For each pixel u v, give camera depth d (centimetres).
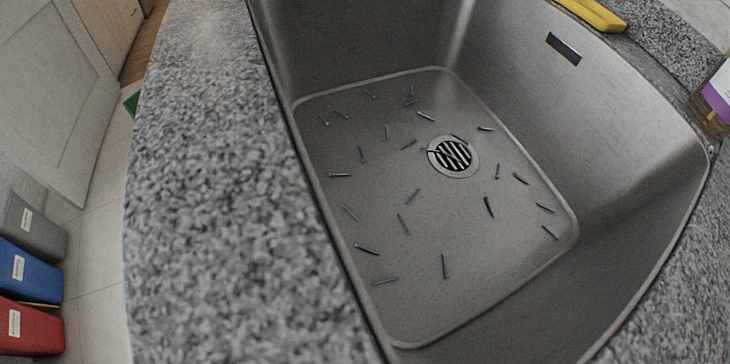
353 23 38.3
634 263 11.8
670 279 8.4
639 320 7.6
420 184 37.0
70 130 98.6
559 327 11.7
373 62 45.8
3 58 50.7
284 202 10.6
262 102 13.6
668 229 11.5
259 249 9.5
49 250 77.9
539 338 12.1
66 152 93.4
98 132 122.4
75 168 99.2
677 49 18.9
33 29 65.7
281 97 14.4
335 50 40.9
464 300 28.8
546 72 32.1
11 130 58.0
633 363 6.7
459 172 38.0
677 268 8.6
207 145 12.1
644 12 21.1
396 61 47.5
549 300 17.4
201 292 8.5
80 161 103.9
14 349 41.2
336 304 8.6
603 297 11.2
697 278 8.1
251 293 8.6
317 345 7.8
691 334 6.7
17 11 52.6
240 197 10.6
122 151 122.2
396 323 27.5
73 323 72.2
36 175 72.1
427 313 28.1
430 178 37.6
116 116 138.0
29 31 63.3
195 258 9.2
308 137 41.1
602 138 27.2
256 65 15.5
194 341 7.5
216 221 10.0
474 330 22.2
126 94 149.9
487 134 42.5
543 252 31.7
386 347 8.2
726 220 10.0
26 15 58.6
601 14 26.5
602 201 29.2
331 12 35.5
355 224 33.7
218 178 11.1
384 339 8.3
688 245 9.2
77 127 103.4
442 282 30.0
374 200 35.6
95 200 105.1
